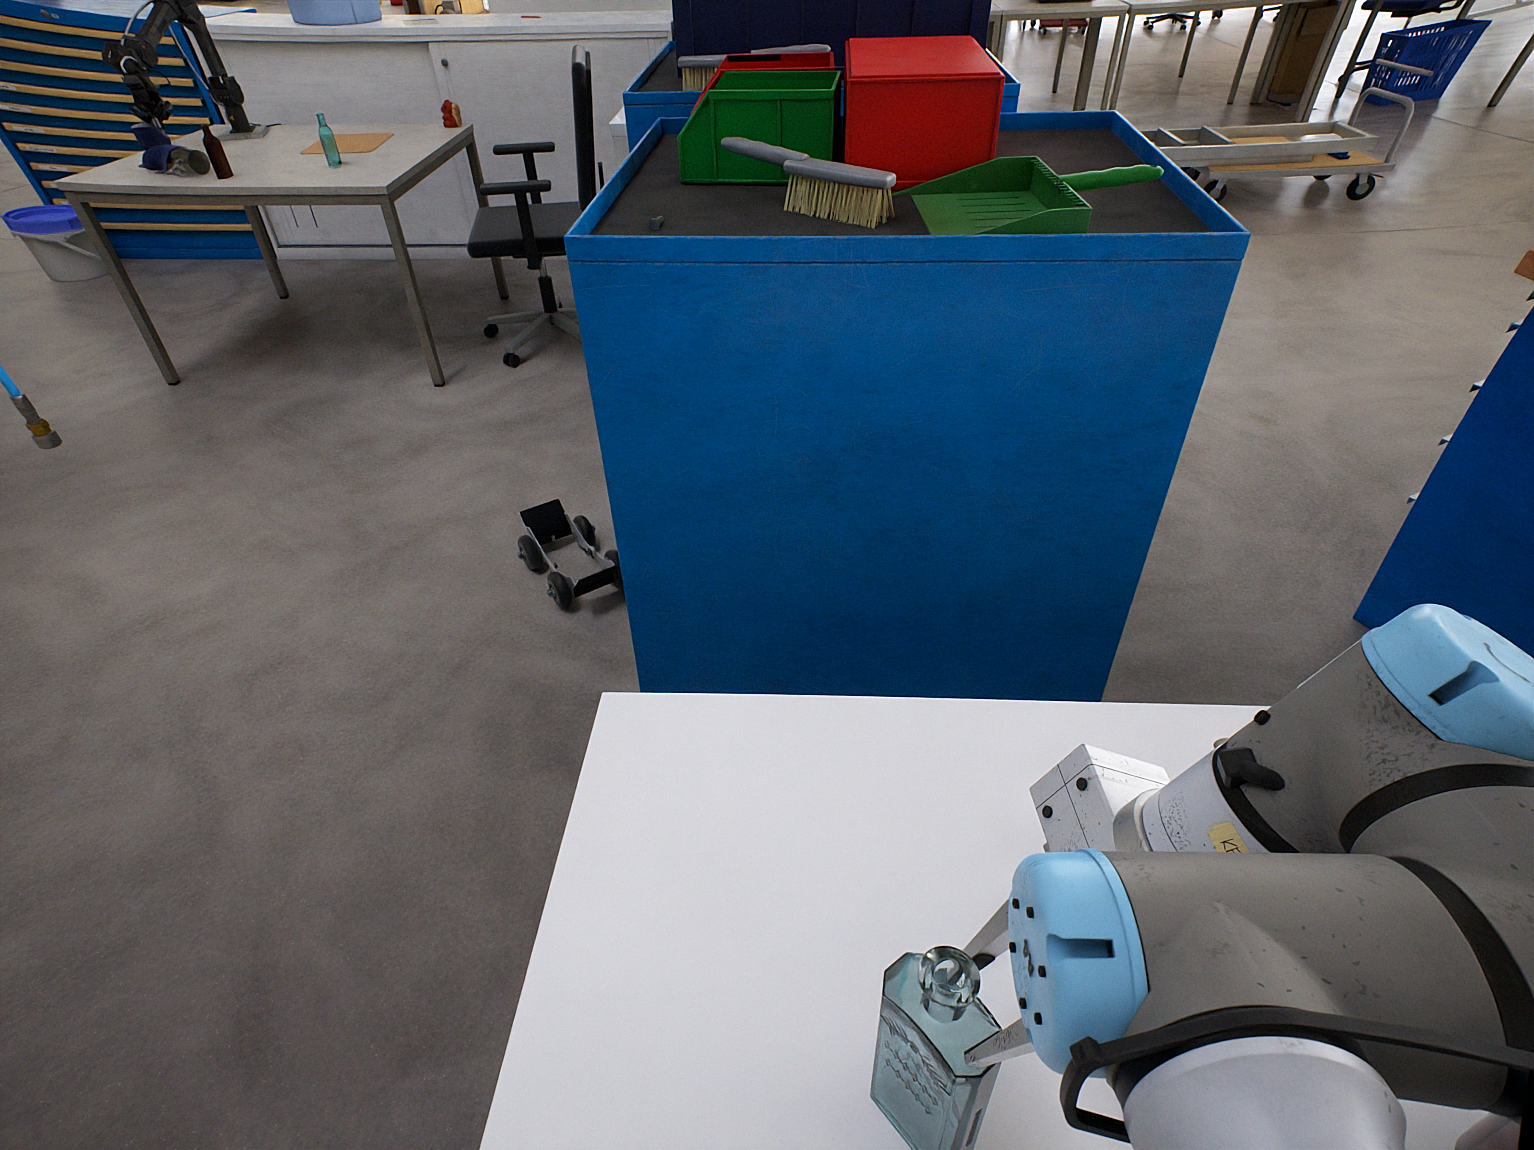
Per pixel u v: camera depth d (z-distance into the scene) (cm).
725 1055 62.5
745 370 114.5
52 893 168.1
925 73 117.9
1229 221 103.4
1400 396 304.3
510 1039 63.9
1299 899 24.8
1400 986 23.6
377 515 265.0
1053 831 43.2
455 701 203.0
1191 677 202.5
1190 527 248.2
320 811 180.1
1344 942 24.0
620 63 388.1
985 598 135.0
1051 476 120.4
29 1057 146.2
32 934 162.1
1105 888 25.3
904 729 85.5
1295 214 462.0
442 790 183.2
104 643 222.9
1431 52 618.4
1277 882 25.4
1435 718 29.2
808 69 135.8
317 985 151.7
